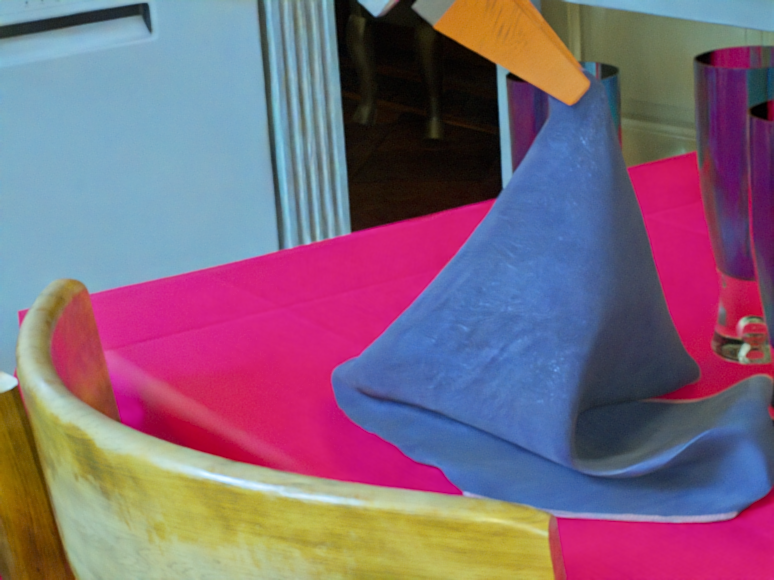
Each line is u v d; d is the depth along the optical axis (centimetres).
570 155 80.8
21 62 231.1
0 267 235.1
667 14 196.5
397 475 83.5
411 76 544.0
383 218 404.6
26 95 232.3
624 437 85.7
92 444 72.5
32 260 237.4
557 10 383.4
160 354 100.7
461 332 81.5
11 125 232.0
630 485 80.6
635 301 81.3
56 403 75.4
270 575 68.4
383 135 477.1
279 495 66.6
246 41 248.1
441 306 82.6
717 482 79.8
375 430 87.3
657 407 88.9
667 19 362.6
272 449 87.1
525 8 80.2
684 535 76.0
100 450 72.1
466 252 83.0
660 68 366.9
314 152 257.1
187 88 244.7
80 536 77.3
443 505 64.4
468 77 537.3
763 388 85.0
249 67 249.2
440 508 64.3
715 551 74.5
